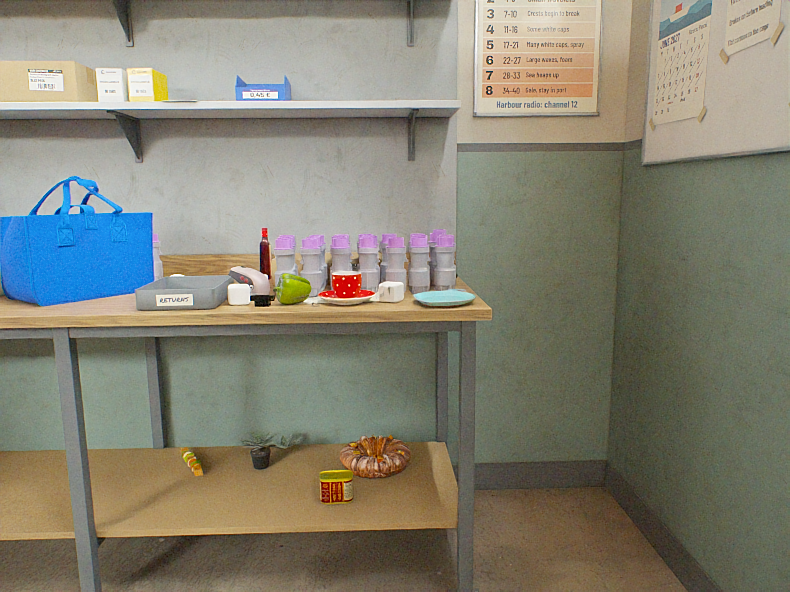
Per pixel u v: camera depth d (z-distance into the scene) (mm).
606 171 2188
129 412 2277
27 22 2021
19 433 2276
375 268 1751
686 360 1763
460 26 2085
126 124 2000
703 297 1667
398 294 1638
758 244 1425
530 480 2377
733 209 1521
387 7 2054
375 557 1943
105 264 1758
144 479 2010
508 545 2003
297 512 1793
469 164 2166
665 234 1878
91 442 2292
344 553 1967
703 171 1657
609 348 2302
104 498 1886
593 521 2144
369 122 2116
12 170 2101
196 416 2289
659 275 1922
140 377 2256
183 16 2036
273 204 2153
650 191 1976
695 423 1718
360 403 2304
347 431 2321
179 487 1953
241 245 2173
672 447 1854
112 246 1776
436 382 2279
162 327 1576
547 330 2281
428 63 2090
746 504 1486
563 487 2387
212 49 2057
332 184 2148
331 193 2153
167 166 2117
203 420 2293
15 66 1836
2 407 2256
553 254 2233
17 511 1813
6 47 2032
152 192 2130
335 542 2029
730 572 1557
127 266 1812
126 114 1979
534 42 2094
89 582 1686
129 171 2115
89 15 2025
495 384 2310
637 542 2013
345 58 2077
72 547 2013
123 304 1652
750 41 1426
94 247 1730
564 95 2128
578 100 2133
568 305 2268
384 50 2077
